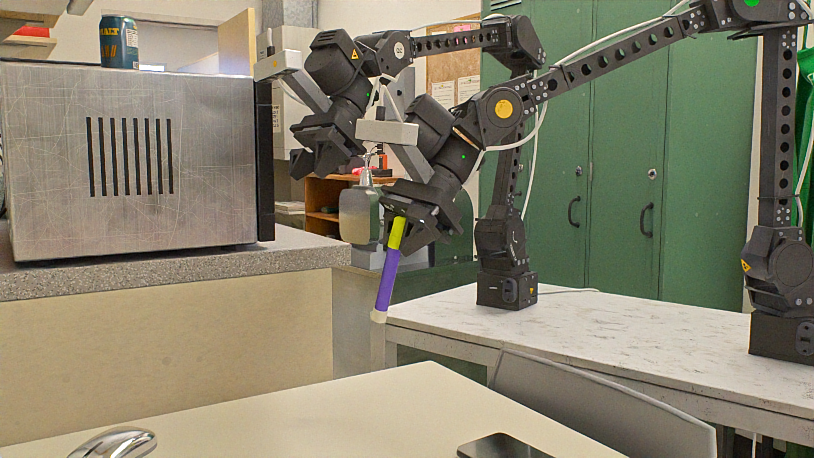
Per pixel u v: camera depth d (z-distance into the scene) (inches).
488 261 53.76
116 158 39.36
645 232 80.26
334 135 34.98
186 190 41.68
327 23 191.22
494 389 37.51
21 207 37.05
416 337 49.33
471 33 46.97
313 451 29.22
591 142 88.00
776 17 37.07
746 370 38.53
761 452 85.46
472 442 29.30
